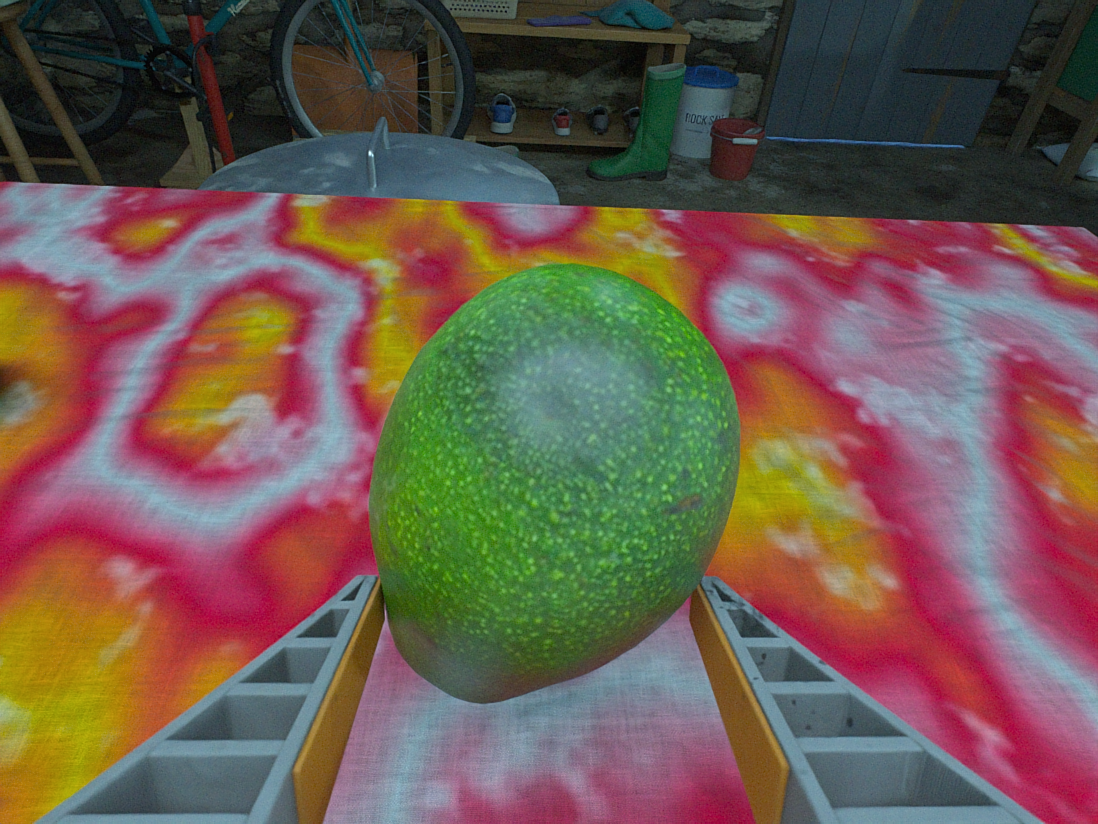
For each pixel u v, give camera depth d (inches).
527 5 99.01
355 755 8.24
